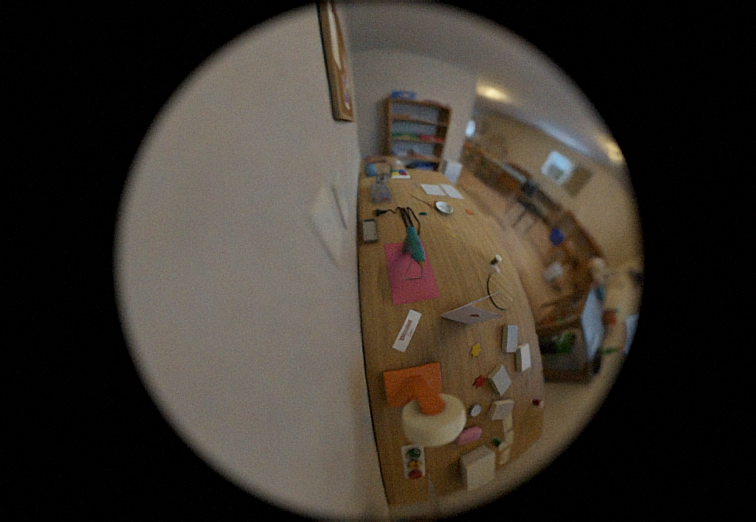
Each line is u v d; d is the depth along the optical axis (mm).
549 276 898
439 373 230
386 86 827
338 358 134
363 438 97
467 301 343
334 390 93
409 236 340
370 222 513
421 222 521
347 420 86
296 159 80
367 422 150
